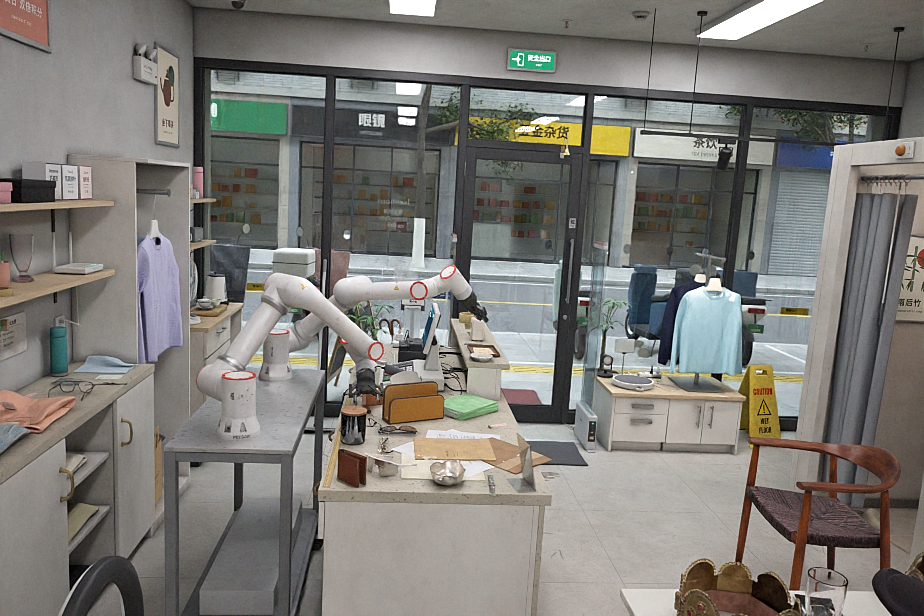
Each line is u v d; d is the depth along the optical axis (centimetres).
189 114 515.6
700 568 175.1
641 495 451.8
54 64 316.2
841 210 412.3
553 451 519.1
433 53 530.8
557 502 434.2
